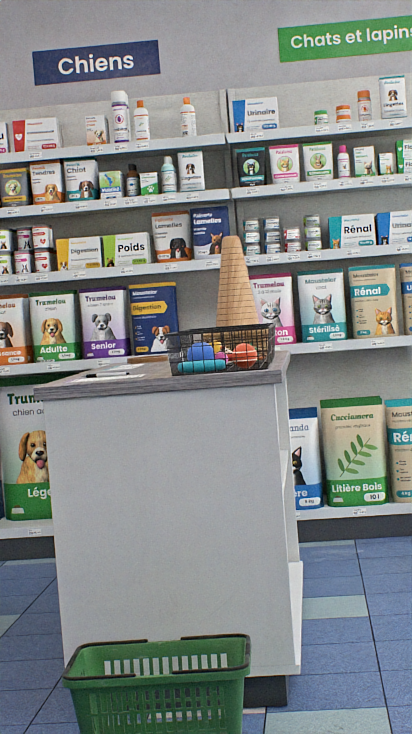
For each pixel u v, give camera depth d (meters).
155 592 3.222
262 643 3.206
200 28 5.823
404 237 5.432
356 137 5.689
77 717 2.843
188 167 5.493
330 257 5.441
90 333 5.569
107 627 3.237
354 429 5.431
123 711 2.826
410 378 5.766
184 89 5.842
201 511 3.203
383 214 5.436
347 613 4.148
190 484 3.202
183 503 3.205
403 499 5.417
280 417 4.457
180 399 3.193
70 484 3.227
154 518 3.213
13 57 5.900
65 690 3.526
